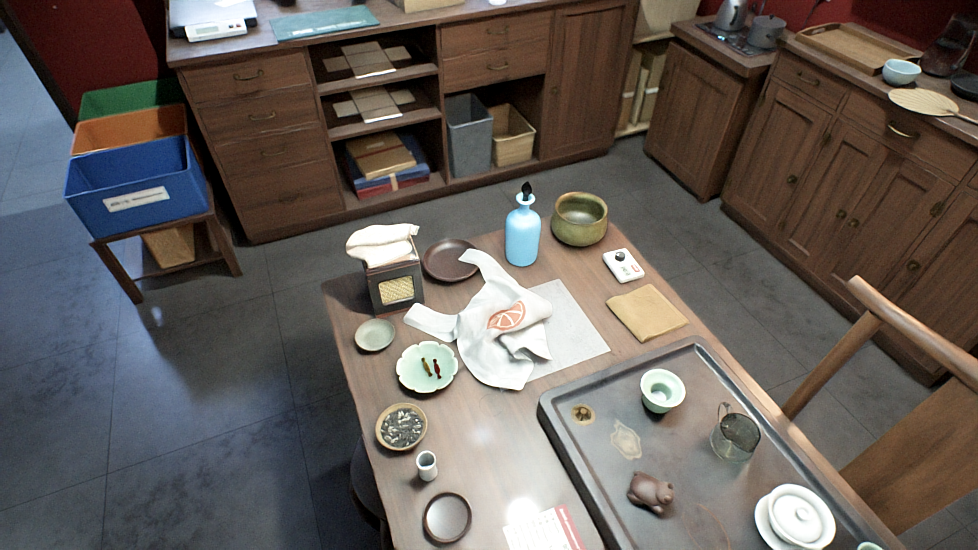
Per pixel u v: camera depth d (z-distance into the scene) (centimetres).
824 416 186.1
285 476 171.6
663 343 119.7
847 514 88.7
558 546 90.0
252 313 219.4
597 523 91.8
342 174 272.5
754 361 202.3
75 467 173.9
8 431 182.8
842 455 176.1
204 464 174.5
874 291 90.7
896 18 201.1
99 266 238.8
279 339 210.1
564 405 104.3
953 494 86.7
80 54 227.5
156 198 196.7
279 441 180.1
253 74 195.3
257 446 178.8
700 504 91.0
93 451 177.7
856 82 182.4
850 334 95.5
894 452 94.2
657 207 267.1
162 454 176.9
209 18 195.1
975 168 158.5
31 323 216.0
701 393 106.1
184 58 182.2
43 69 225.7
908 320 86.6
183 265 224.1
